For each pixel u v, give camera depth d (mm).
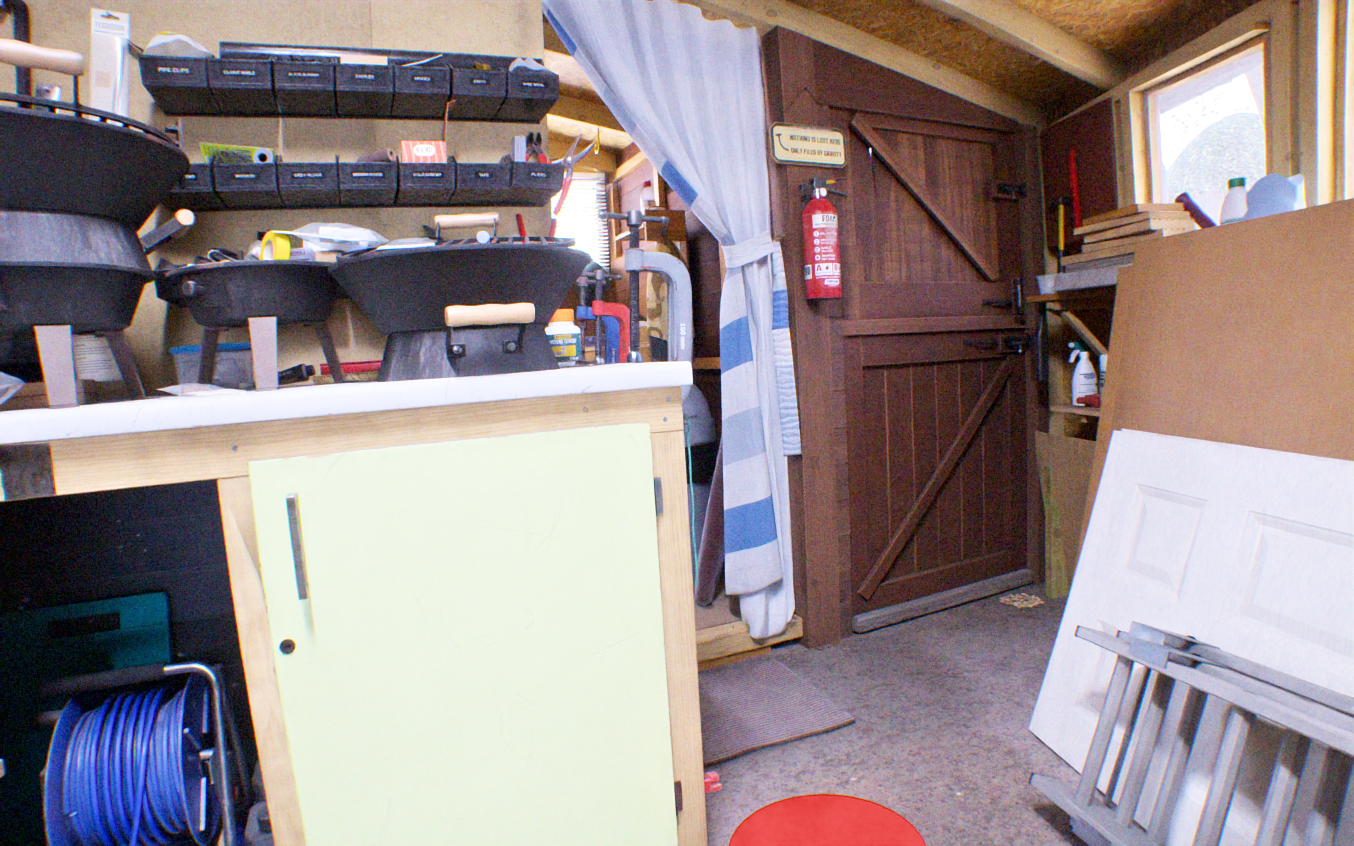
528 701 952
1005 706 1875
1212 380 1486
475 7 1454
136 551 1218
